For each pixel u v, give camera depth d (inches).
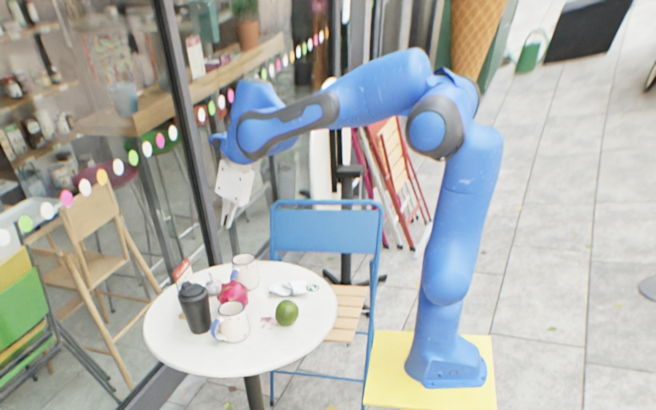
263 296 60.80
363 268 118.21
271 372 84.58
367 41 122.74
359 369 92.28
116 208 83.18
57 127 159.91
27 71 155.98
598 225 118.95
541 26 256.34
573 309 97.63
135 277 107.18
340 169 91.81
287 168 140.56
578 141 155.12
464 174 39.80
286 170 139.56
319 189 87.35
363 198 135.06
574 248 113.17
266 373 94.59
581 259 109.72
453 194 41.15
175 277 55.07
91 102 161.15
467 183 40.07
